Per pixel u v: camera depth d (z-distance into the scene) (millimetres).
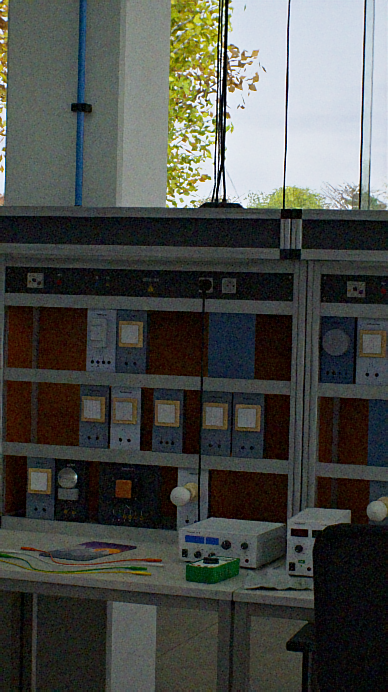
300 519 4527
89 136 5586
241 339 4934
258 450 4928
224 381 4949
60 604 5683
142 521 5066
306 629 4165
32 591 4500
